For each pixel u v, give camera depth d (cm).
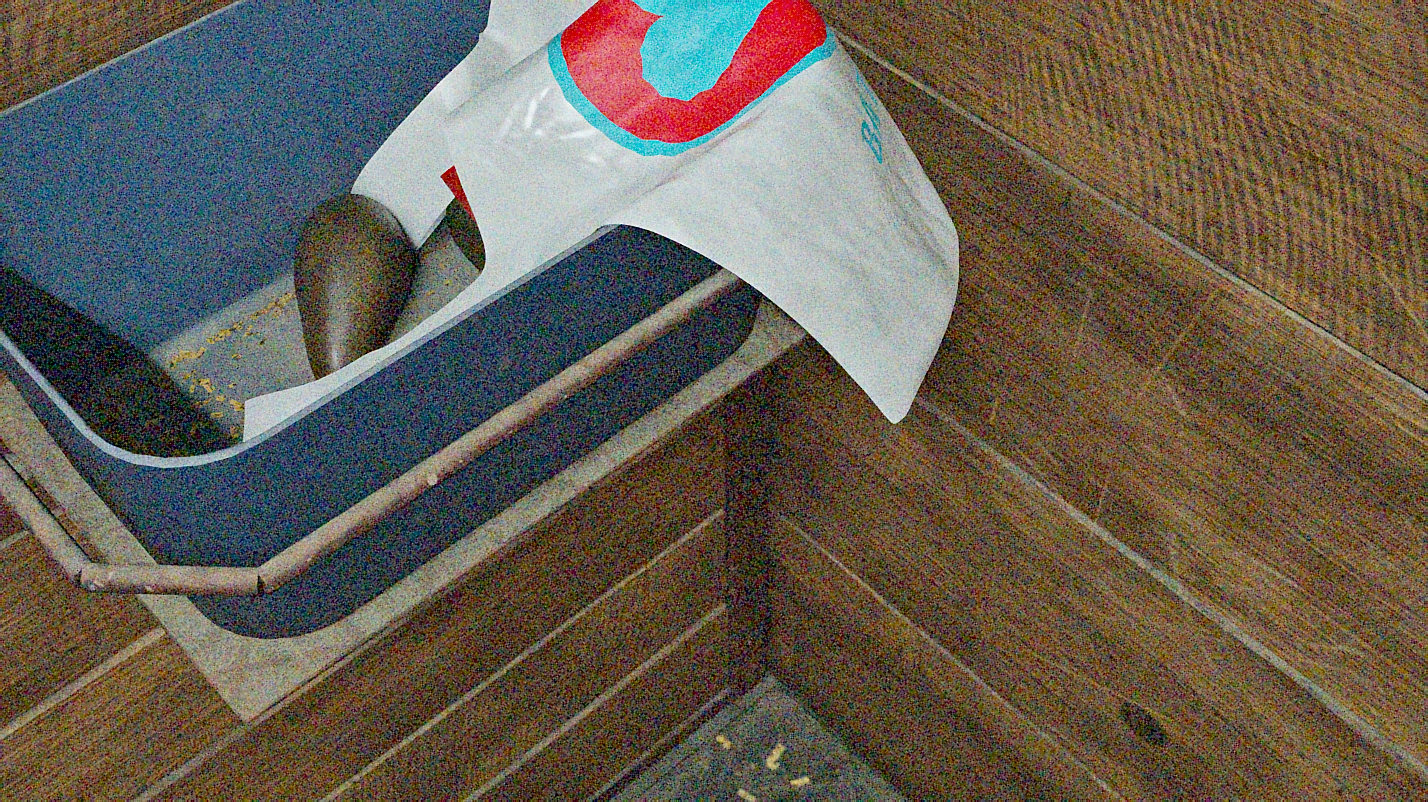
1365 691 112.5
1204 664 123.9
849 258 82.0
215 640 83.0
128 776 119.5
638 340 77.9
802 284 80.0
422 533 83.0
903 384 86.3
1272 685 119.3
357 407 72.0
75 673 109.8
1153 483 117.7
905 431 138.0
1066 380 118.9
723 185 78.7
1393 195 90.0
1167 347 109.4
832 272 81.2
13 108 82.8
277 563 69.7
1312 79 90.0
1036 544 132.2
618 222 76.7
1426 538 101.3
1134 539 122.6
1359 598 108.3
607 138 87.7
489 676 145.1
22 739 110.0
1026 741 149.4
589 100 87.5
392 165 95.0
